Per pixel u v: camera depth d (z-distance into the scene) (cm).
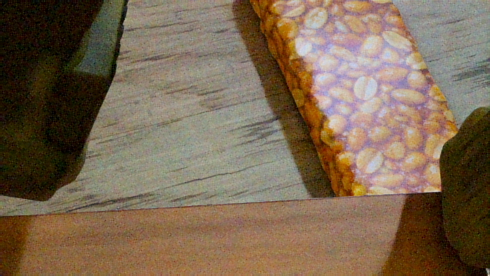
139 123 30.2
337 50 31.1
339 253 19.7
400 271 19.7
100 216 19.2
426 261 19.9
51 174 16.1
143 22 32.2
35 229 18.8
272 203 20.0
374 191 28.7
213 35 32.4
